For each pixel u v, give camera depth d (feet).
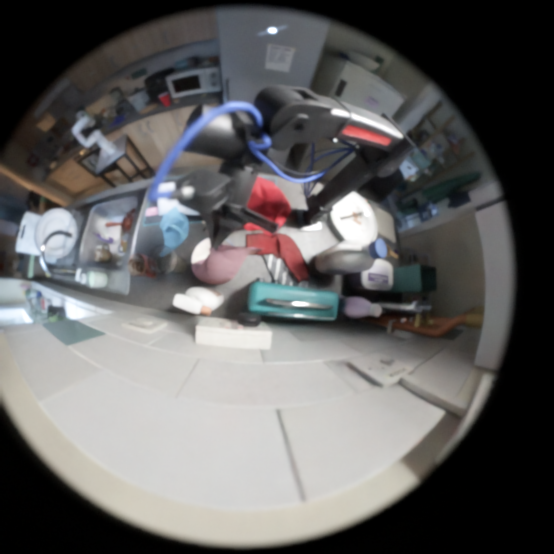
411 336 0.775
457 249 0.856
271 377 0.562
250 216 0.718
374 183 2.567
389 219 1.787
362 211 1.739
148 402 0.306
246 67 1.110
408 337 0.774
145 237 1.792
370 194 2.757
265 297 1.211
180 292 1.738
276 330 1.372
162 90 1.797
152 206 1.823
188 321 1.429
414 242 2.003
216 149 0.423
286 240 1.769
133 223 1.802
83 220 1.849
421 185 3.281
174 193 0.343
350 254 1.103
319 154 3.675
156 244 1.783
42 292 1.203
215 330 0.895
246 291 1.739
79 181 3.881
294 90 0.274
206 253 1.708
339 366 0.603
